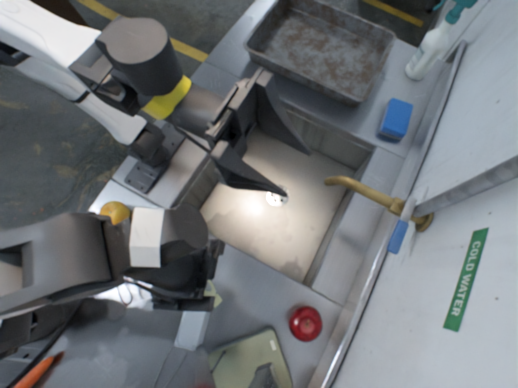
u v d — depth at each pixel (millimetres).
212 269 391
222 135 314
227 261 666
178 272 361
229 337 616
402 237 442
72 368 577
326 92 810
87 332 596
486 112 479
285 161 974
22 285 233
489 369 233
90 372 576
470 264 323
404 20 2157
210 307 373
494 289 267
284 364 571
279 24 900
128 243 283
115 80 295
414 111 838
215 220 892
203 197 881
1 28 322
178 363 591
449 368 271
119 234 288
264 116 349
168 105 305
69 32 322
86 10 1956
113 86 312
